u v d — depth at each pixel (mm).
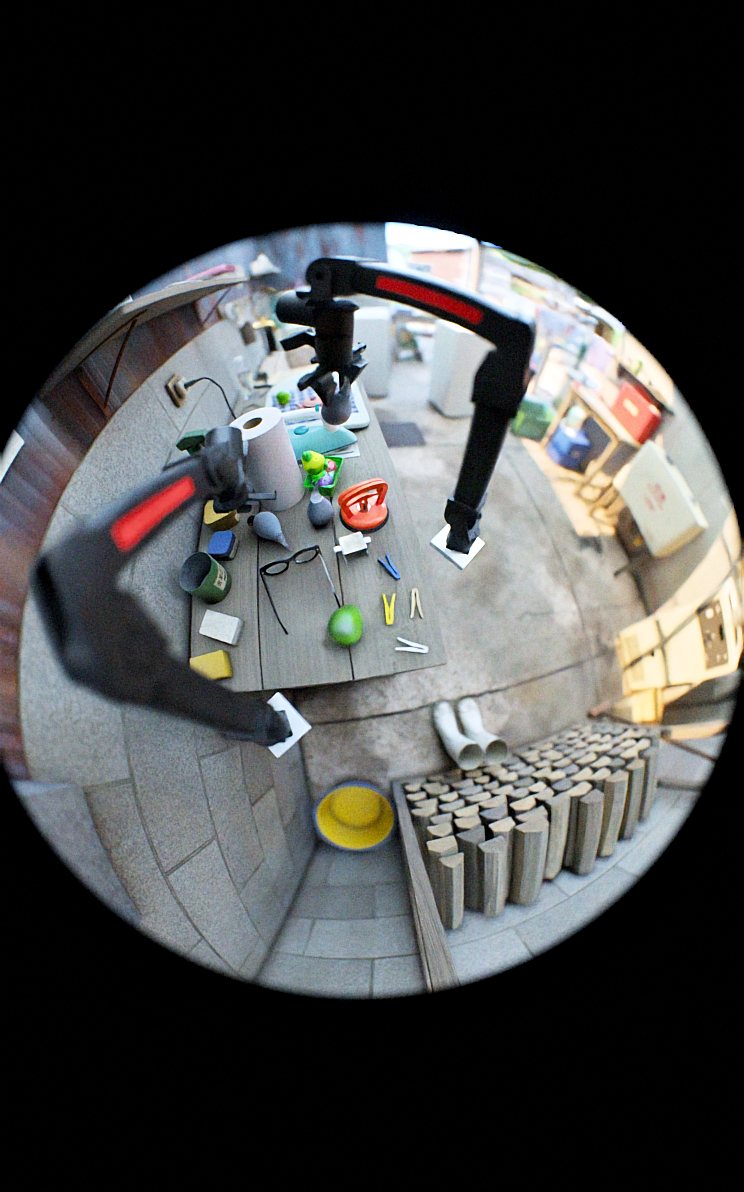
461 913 337
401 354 2368
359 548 524
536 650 1222
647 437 718
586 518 1458
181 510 199
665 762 480
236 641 500
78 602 82
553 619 1263
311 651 499
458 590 1351
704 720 403
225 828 427
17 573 114
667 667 723
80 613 85
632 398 610
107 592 103
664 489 653
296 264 779
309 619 518
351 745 1159
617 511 1343
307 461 524
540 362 1582
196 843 315
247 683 487
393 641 495
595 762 571
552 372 2440
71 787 119
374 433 676
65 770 134
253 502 439
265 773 735
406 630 500
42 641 155
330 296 148
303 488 603
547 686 1159
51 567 85
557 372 2477
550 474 1593
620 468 1112
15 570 110
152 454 387
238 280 250
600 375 3010
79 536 80
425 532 1466
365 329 1248
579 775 555
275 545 575
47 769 104
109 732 242
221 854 364
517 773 777
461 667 1233
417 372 2147
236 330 694
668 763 453
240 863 406
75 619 86
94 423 202
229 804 485
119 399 245
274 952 235
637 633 985
